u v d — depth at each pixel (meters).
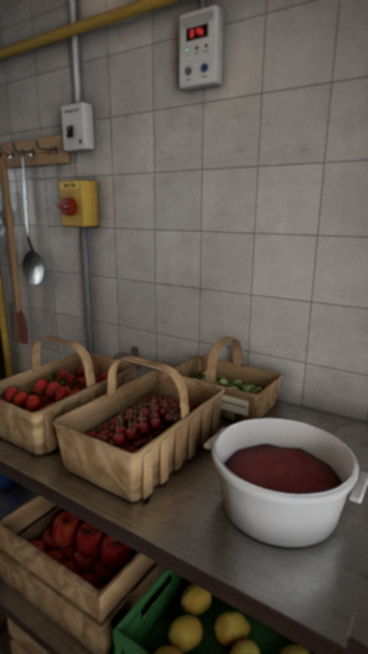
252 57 0.898
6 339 1.616
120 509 0.657
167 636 0.851
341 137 0.837
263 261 0.990
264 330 1.030
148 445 0.655
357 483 0.584
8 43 1.296
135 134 1.111
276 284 0.985
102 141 1.178
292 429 0.734
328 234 0.894
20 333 1.523
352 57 0.796
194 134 1.015
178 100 1.018
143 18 1.021
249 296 1.032
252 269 1.011
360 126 0.814
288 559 0.564
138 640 0.826
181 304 1.154
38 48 1.232
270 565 0.554
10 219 1.406
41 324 1.529
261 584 0.526
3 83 1.350
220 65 0.930
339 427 0.912
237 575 0.539
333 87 0.825
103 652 0.810
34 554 0.874
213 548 0.582
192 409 0.885
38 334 1.553
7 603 0.934
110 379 0.832
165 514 0.647
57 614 0.878
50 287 1.452
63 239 1.360
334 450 0.679
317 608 0.494
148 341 1.253
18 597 0.949
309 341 0.972
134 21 1.036
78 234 1.316
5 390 0.912
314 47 0.828
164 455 0.702
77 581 0.806
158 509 0.658
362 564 0.557
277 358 1.028
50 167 1.317
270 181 0.938
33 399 0.854
